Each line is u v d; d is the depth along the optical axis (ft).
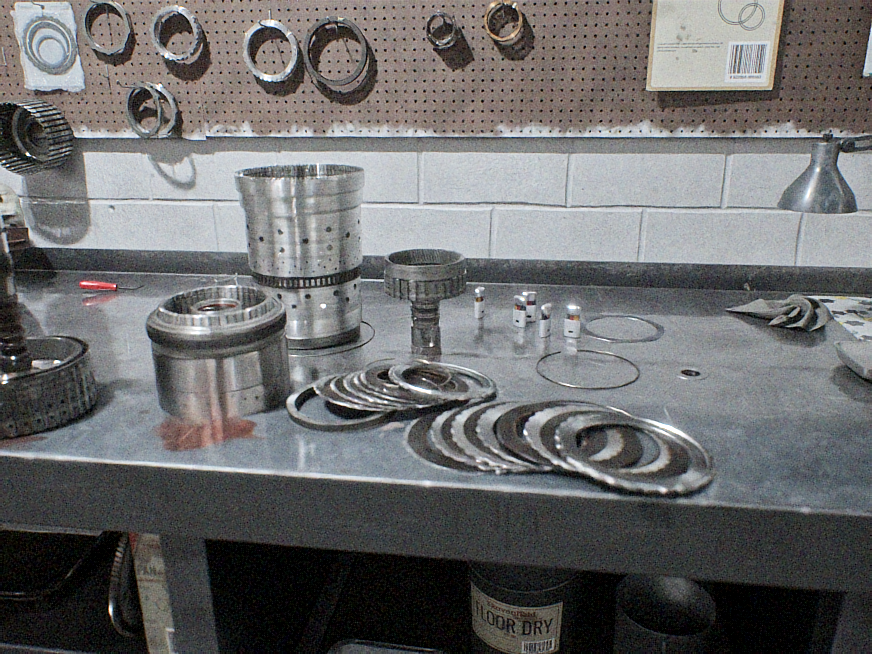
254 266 5.001
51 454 3.681
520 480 3.402
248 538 3.639
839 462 3.535
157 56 6.393
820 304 5.425
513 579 5.128
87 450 3.718
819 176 4.910
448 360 4.872
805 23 5.590
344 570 6.850
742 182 6.126
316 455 3.647
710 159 6.106
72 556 5.055
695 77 5.746
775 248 6.264
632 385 4.447
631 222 6.368
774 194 6.122
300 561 5.979
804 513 3.160
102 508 3.711
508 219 6.515
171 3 6.228
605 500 3.279
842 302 6.018
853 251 6.180
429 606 6.347
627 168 6.226
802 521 3.173
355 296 5.197
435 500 3.409
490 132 6.194
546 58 5.939
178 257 7.057
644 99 5.933
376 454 3.651
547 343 5.170
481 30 5.941
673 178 6.196
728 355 4.915
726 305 5.999
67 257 7.232
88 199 7.055
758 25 5.586
